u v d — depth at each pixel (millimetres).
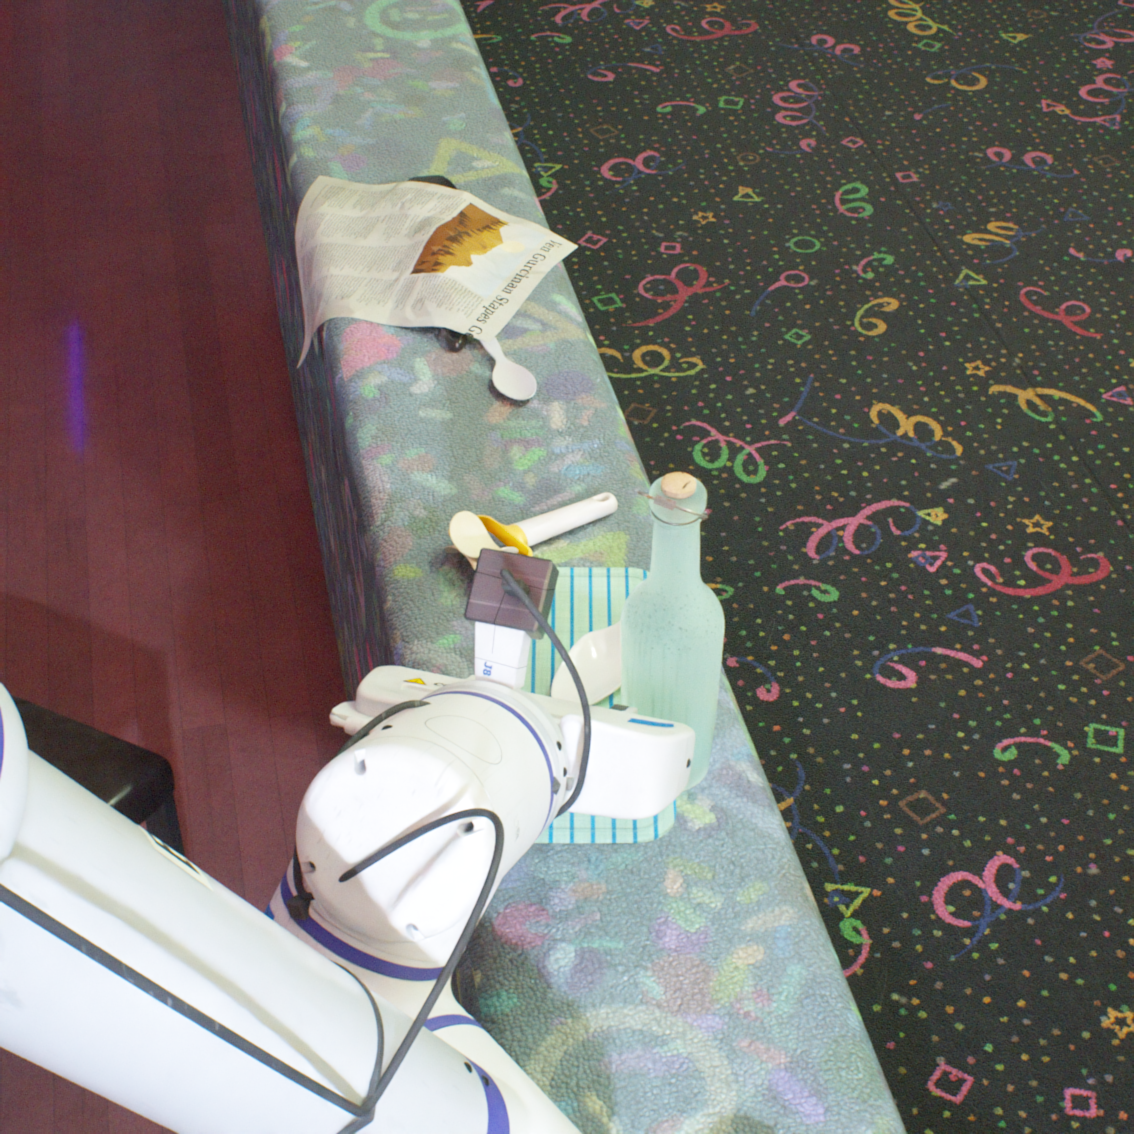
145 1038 672
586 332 1739
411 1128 819
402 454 1589
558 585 1460
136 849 662
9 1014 630
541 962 1197
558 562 1485
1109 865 2429
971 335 3328
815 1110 1116
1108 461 3058
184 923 675
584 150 3827
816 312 3384
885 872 2422
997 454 3073
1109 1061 2209
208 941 688
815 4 4330
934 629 2762
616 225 3609
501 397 1650
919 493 2998
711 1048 1148
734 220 3622
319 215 1883
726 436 3112
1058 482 3018
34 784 614
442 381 1668
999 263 3504
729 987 1182
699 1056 1144
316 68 2117
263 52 2242
